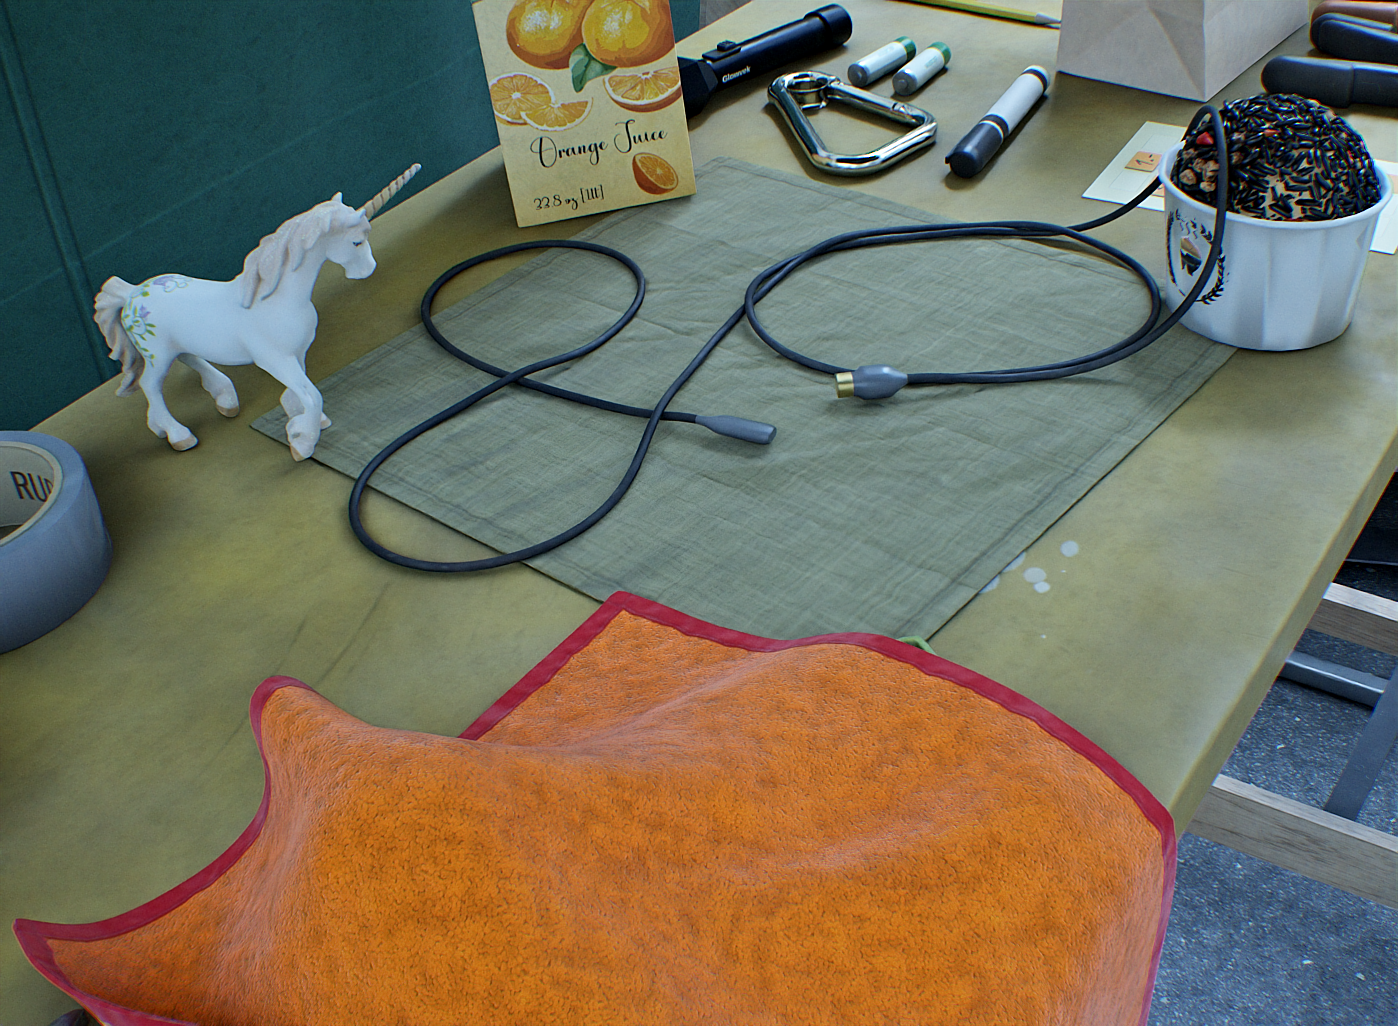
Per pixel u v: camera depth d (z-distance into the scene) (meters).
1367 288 0.718
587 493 0.640
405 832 0.417
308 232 0.628
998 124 0.853
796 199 0.831
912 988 0.432
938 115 0.904
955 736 0.488
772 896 0.444
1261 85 0.907
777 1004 0.426
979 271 0.755
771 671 0.519
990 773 0.474
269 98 1.022
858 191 0.835
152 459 0.691
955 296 0.738
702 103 0.925
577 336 0.738
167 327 0.656
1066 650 0.546
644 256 0.794
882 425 0.660
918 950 0.437
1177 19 0.883
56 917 0.488
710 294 0.758
